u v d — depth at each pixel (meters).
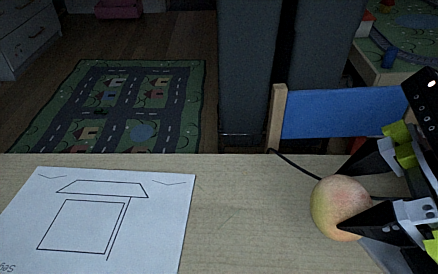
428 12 1.727
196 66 2.425
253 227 0.475
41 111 2.017
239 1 1.072
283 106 0.718
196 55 2.589
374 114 0.746
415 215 0.277
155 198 0.514
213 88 2.172
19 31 2.369
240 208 0.502
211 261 0.436
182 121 1.880
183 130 1.811
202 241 0.460
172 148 1.693
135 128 1.845
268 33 1.143
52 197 0.526
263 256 0.439
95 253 0.444
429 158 0.299
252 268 0.427
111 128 1.855
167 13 3.408
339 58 1.191
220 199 0.517
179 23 3.166
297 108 0.730
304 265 0.428
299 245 0.450
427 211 0.274
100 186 0.540
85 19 3.342
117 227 0.475
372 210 0.303
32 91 2.229
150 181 0.543
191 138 1.746
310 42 1.154
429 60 1.327
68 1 3.432
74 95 2.160
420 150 0.310
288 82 1.291
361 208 0.337
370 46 1.473
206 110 1.968
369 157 0.358
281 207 0.501
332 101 0.720
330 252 0.441
